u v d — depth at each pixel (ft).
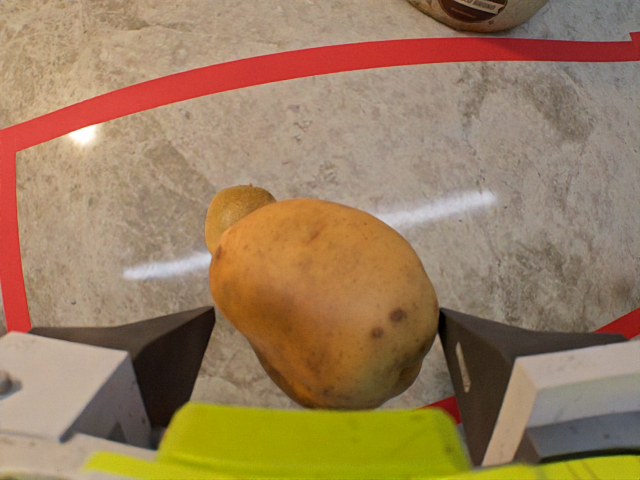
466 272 0.890
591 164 0.972
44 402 0.167
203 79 0.886
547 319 0.897
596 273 0.930
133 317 0.803
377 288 0.347
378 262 0.362
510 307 0.890
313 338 0.337
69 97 0.848
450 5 0.859
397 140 0.913
